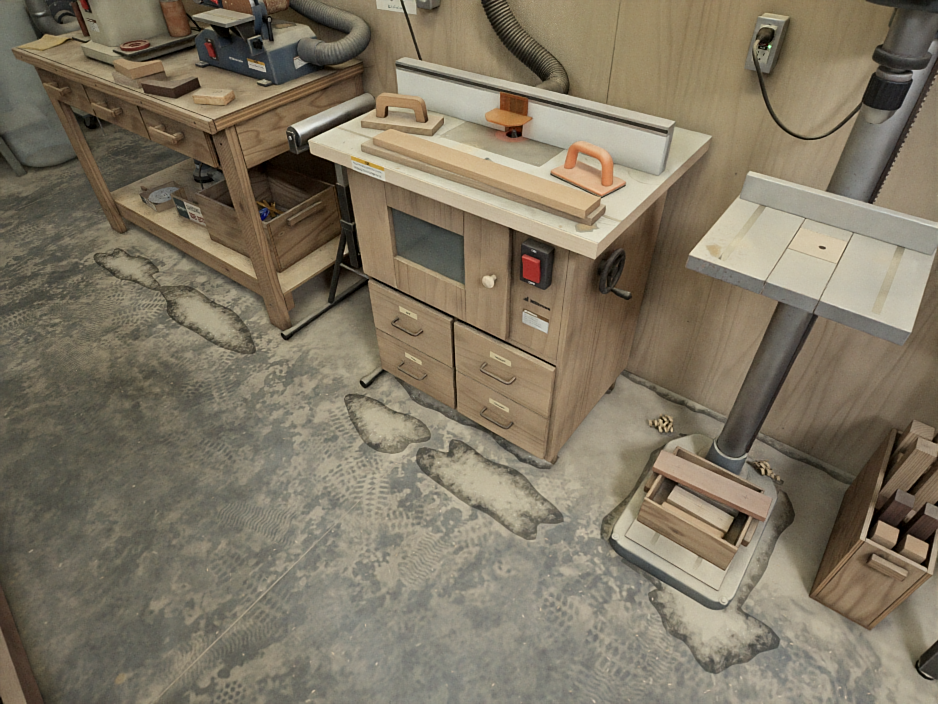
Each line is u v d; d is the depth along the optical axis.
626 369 2.123
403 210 1.490
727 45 1.346
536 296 1.398
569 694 1.369
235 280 2.438
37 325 2.392
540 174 1.332
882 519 1.352
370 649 1.452
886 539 1.299
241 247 2.394
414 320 1.741
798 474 1.797
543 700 1.362
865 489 1.500
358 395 2.074
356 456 1.882
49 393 2.110
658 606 1.515
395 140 1.390
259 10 1.771
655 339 1.963
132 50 2.019
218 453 1.901
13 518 1.737
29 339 2.329
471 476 1.813
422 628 1.487
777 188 1.045
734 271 0.938
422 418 1.992
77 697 1.380
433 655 1.439
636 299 1.792
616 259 1.397
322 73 1.980
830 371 1.640
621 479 1.799
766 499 1.521
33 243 2.850
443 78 1.526
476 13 1.692
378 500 1.763
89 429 1.984
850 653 1.417
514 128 1.480
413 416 1.999
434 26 1.804
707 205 1.592
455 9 1.726
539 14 1.579
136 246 2.807
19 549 1.663
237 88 1.895
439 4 1.742
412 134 1.504
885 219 0.966
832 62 1.240
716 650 1.432
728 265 0.945
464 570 1.598
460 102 1.536
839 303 0.870
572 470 1.827
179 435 1.958
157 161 3.477
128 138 3.734
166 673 1.418
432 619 1.503
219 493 1.791
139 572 1.608
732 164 1.490
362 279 2.520
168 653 1.452
